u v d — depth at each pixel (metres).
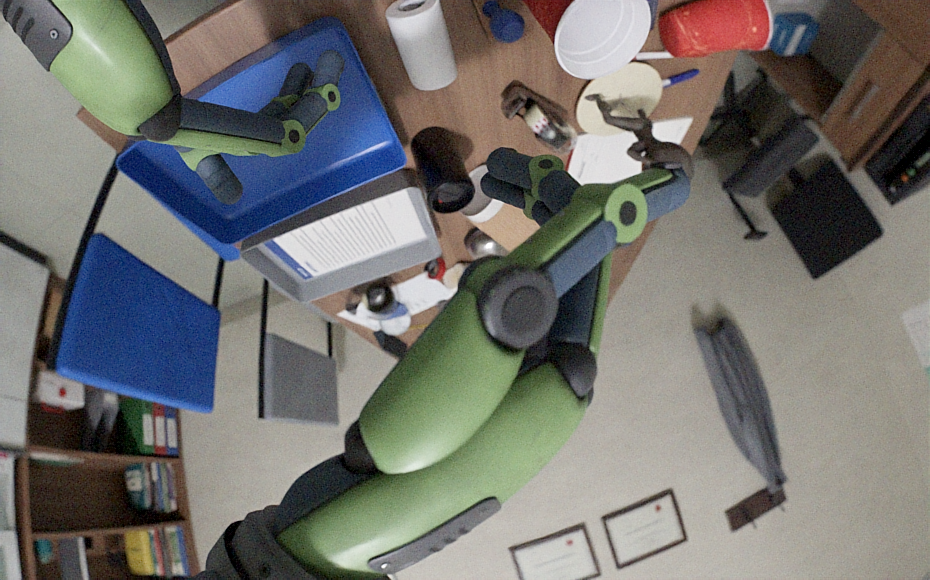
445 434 0.085
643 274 1.599
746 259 1.513
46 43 0.059
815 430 1.151
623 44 0.240
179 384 0.671
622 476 1.301
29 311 0.953
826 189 1.204
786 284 1.421
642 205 0.097
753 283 1.464
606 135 0.457
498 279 0.087
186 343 0.718
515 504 1.344
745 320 1.413
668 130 0.481
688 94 0.429
